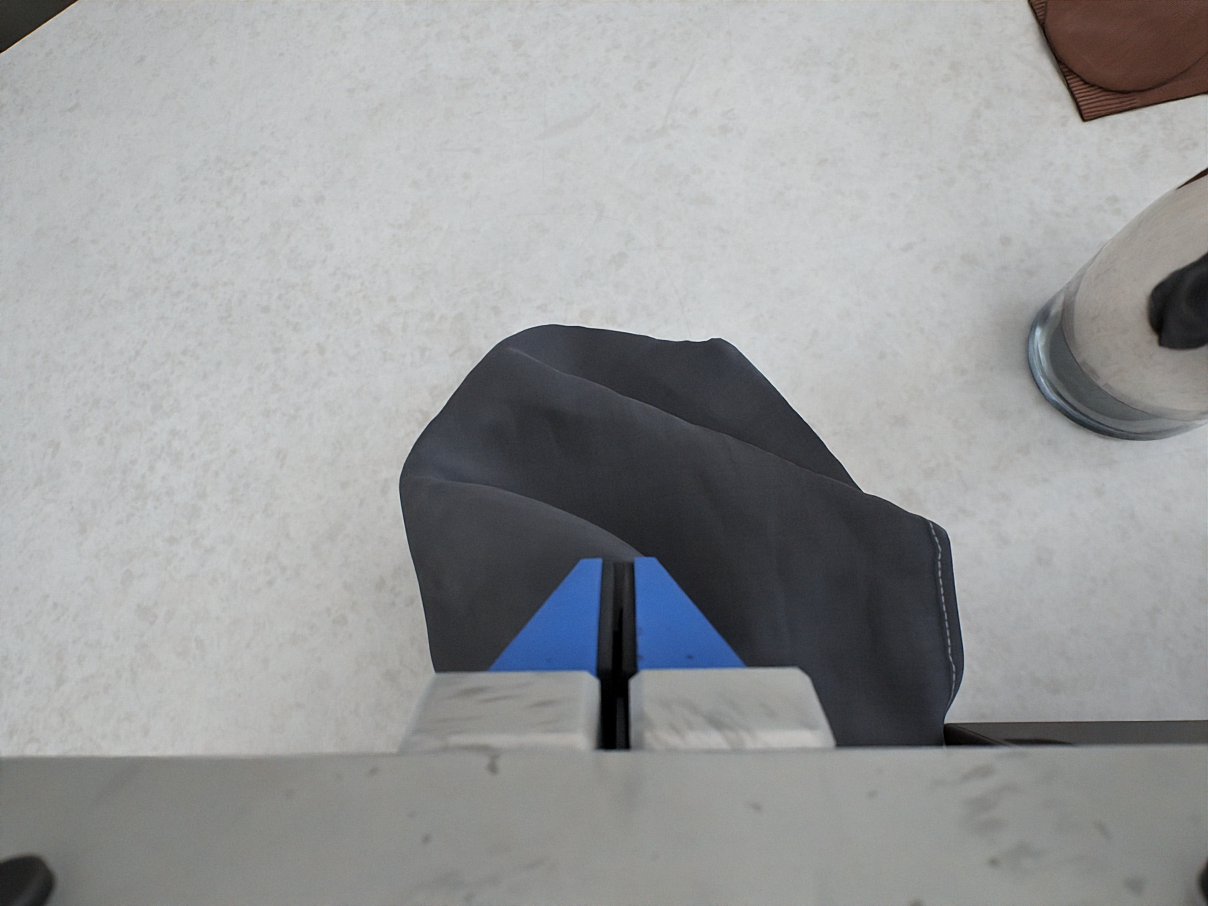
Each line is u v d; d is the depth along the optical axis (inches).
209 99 12.25
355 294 10.48
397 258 10.53
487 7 11.67
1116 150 8.96
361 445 9.73
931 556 7.76
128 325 11.11
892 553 7.77
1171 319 6.03
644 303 9.56
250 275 10.95
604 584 3.67
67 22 13.57
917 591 7.74
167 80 12.58
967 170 9.25
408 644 8.79
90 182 12.19
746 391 8.57
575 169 10.40
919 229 9.14
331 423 9.92
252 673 9.06
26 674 9.65
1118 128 9.04
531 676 2.63
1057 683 7.39
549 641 3.10
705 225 9.73
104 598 9.77
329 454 9.78
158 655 9.37
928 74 9.78
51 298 11.58
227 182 11.60
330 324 10.41
